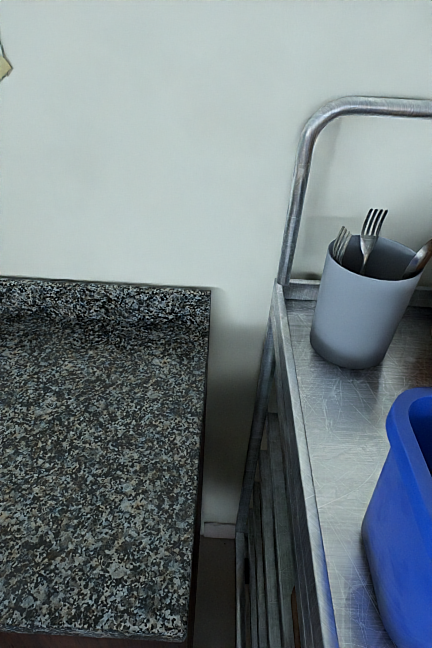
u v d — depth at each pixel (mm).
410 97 555
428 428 347
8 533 474
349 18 504
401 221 664
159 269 736
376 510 362
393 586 323
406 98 556
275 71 542
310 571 361
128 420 603
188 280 749
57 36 526
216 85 554
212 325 812
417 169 613
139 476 535
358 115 527
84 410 613
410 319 688
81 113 581
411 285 507
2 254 729
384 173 618
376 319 529
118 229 691
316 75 543
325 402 540
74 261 732
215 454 1083
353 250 596
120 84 557
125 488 522
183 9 505
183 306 751
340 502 435
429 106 515
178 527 488
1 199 665
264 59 534
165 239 699
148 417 608
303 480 414
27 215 681
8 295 749
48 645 520
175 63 540
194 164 620
